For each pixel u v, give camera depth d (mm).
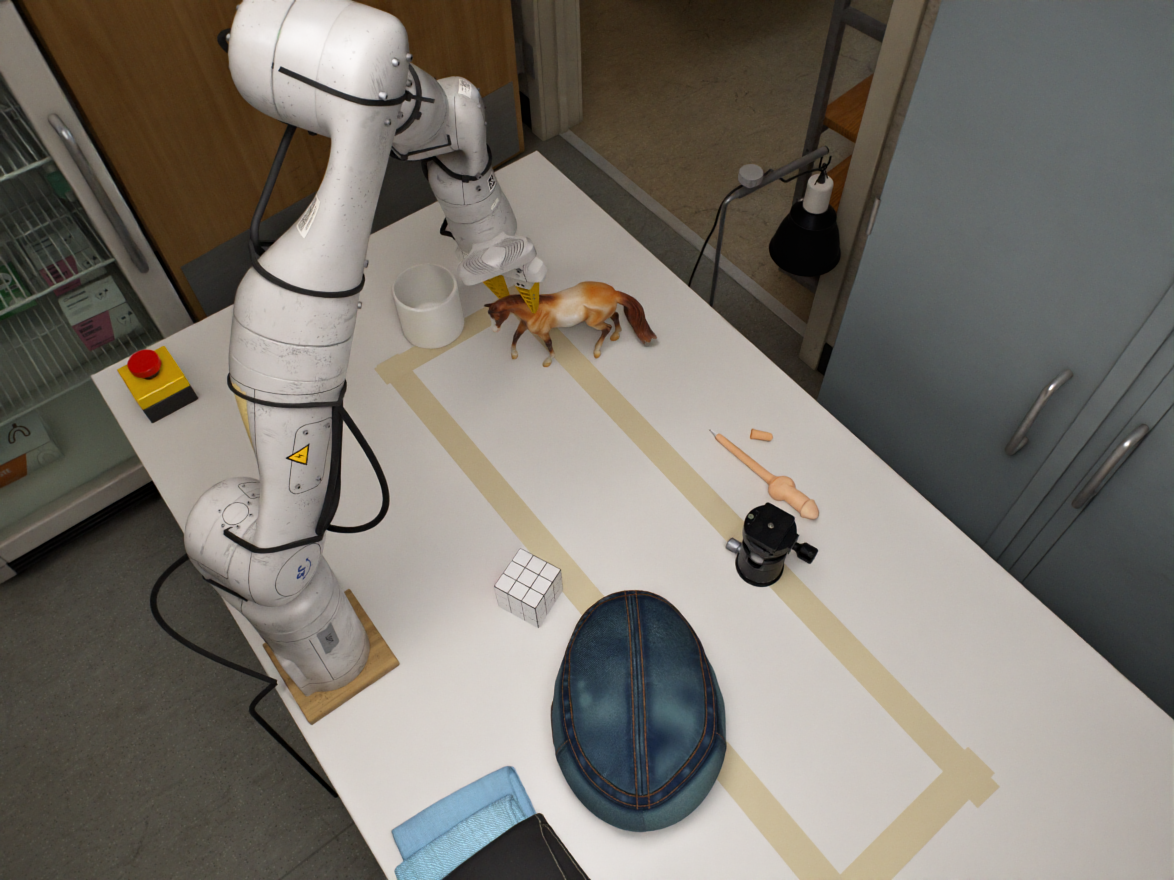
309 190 2265
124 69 1786
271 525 787
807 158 1638
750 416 1288
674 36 3028
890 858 977
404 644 1112
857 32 3028
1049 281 1058
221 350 1363
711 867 975
